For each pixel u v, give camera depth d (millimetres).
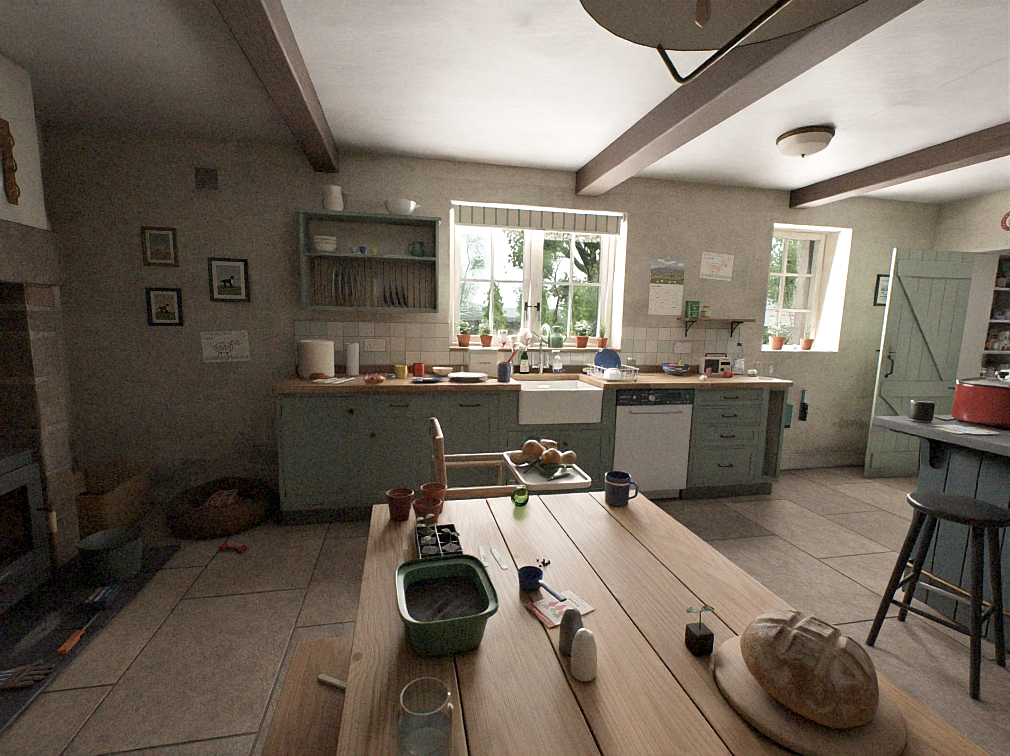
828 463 4509
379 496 3070
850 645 722
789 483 4037
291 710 1081
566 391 3205
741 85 1903
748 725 710
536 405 3177
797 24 617
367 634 892
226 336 3294
